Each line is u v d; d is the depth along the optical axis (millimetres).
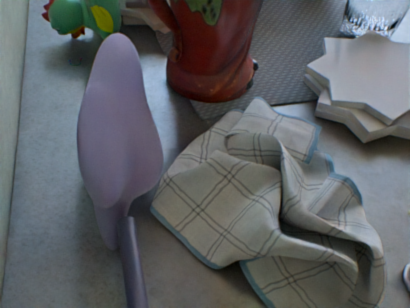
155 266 365
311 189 411
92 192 340
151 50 546
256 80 510
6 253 373
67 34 542
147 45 552
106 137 361
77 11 520
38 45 551
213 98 481
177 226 386
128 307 317
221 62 455
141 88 417
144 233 385
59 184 418
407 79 466
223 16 412
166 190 394
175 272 362
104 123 373
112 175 338
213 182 380
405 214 397
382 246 377
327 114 465
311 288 346
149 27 576
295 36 561
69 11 516
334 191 370
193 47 447
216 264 359
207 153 432
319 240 356
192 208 386
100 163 345
